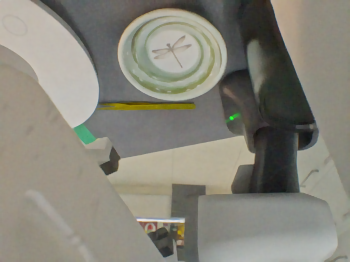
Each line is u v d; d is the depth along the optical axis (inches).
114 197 4.43
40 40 9.76
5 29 9.48
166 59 10.66
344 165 3.57
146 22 9.21
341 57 2.90
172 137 14.94
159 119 13.84
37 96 3.58
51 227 3.01
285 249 7.76
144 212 96.60
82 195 3.62
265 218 8.17
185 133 14.66
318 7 3.34
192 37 9.91
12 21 9.24
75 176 3.64
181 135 14.79
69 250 3.13
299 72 4.88
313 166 68.46
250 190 9.63
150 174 95.77
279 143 10.28
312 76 4.09
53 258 2.86
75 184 3.57
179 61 10.72
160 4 9.39
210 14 9.62
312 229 7.79
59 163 3.43
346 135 3.36
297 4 4.24
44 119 3.52
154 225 85.01
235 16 9.66
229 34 10.19
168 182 99.88
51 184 3.14
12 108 3.04
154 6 9.45
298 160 76.53
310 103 4.52
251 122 10.63
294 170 9.66
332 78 3.31
